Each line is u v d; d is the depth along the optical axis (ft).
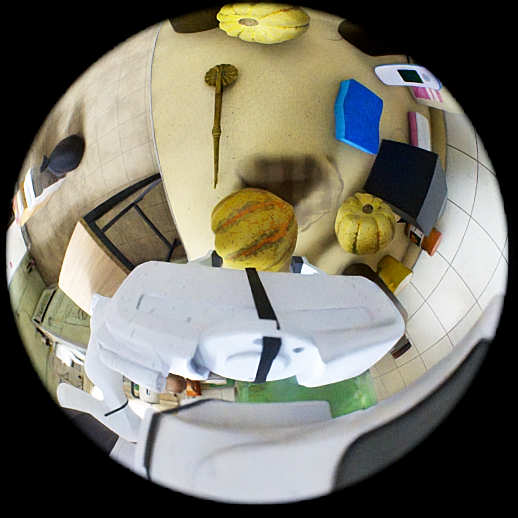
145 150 2.306
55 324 1.470
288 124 0.461
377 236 0.518
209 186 0.561
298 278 0.360
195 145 0.453
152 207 3.118
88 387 1.472
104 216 2.786
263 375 0.227
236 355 0.200
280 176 0.589
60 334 1.336
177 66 0.212
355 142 0.451
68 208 2.092
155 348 0.172
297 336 0.185
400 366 1.096
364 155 0.566
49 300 2.028
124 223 3.103
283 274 0.372
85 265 0.702
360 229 0.543
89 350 0.528
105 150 1.870
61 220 2.110
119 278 0.850
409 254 1.131
